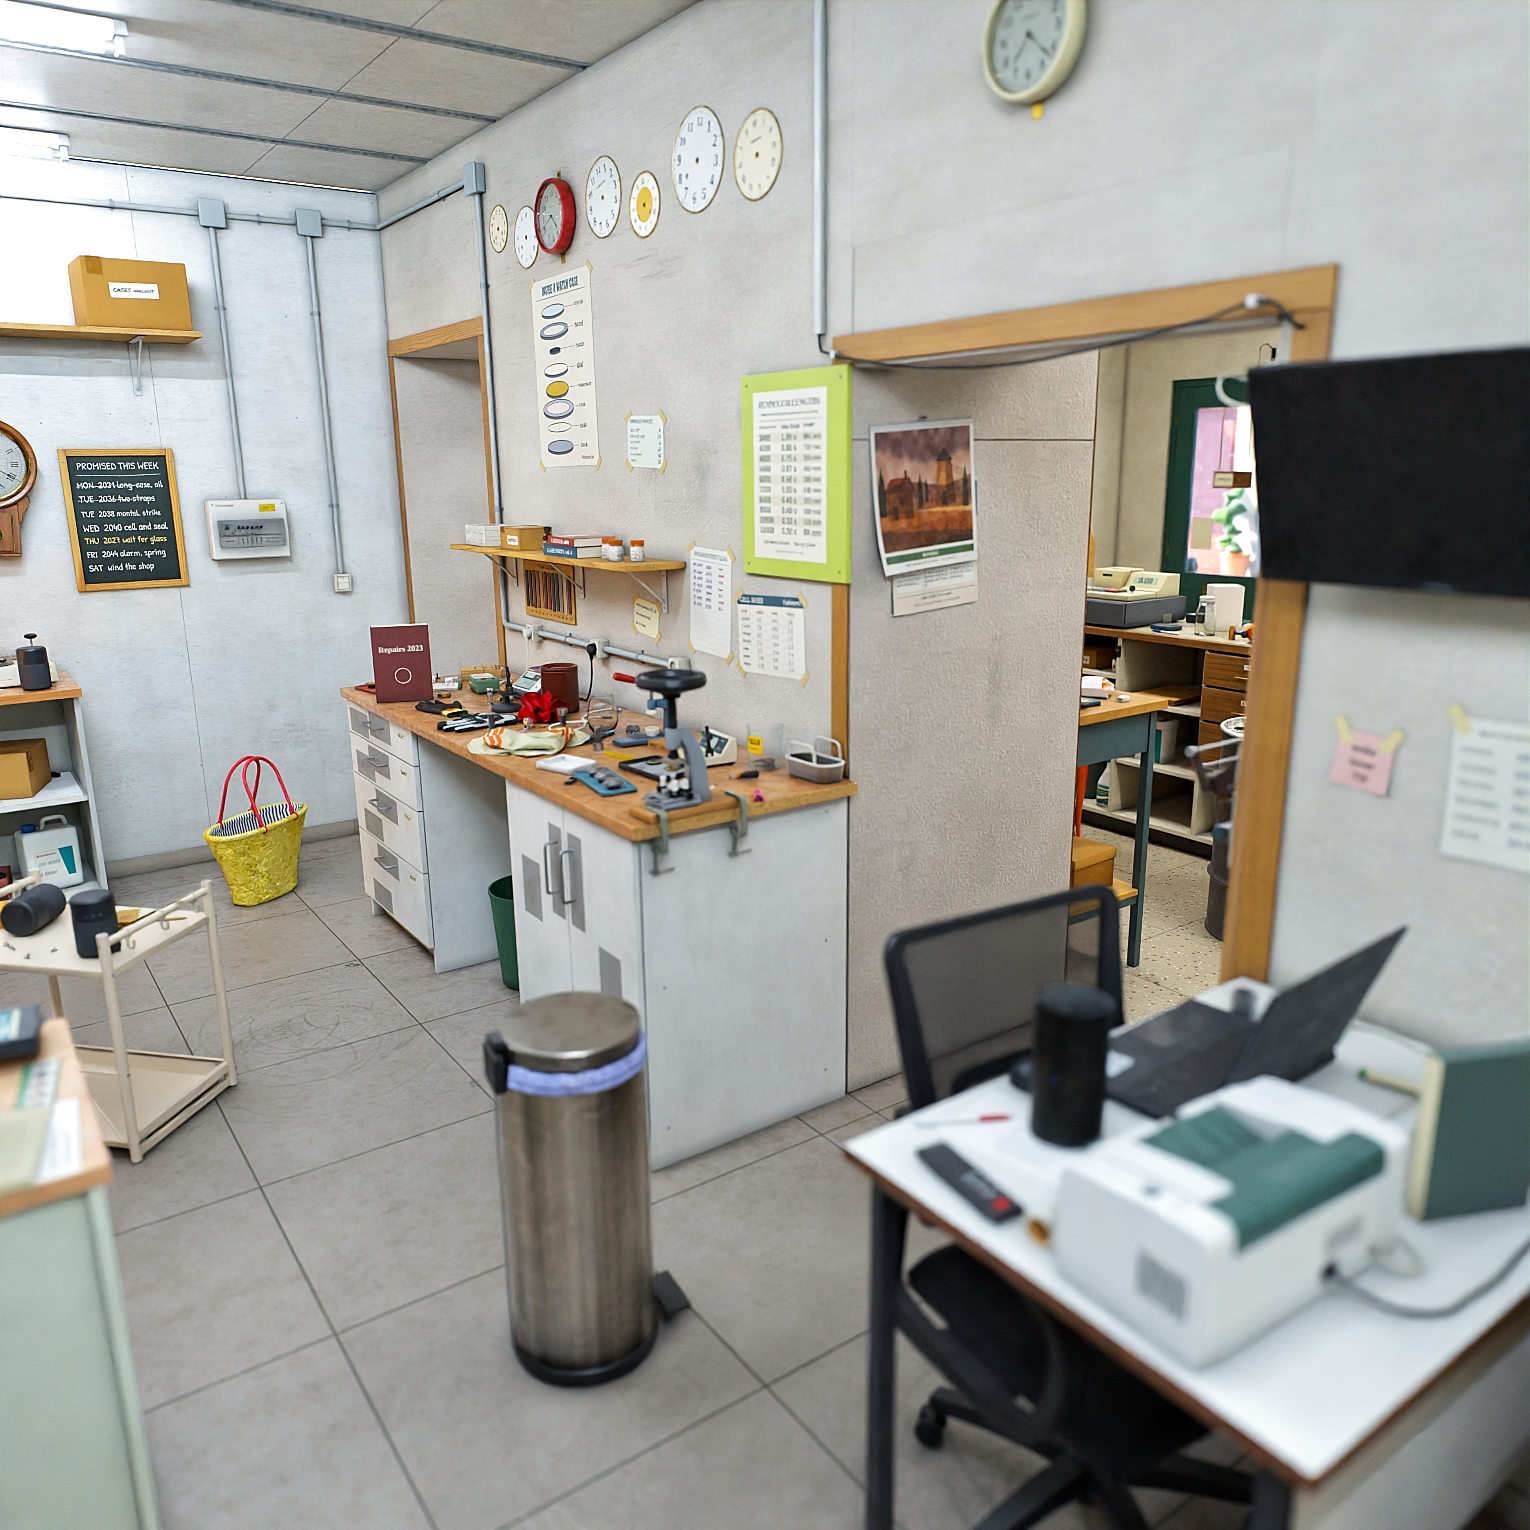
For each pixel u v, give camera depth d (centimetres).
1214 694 477.7
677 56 310.1
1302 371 168.8
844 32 258.5
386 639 393.6
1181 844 509.6
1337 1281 130.5
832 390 276.9
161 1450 204.3
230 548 486.7
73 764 468.8
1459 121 163.4
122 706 482.6
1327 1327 125.5
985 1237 140.7
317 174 469.0
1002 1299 169.9
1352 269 178.0
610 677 392.6
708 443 325.1
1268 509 181.8
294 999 377.7
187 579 485.9
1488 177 161.5
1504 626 168.3
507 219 404.2
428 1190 276.9
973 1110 168.3
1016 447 307.3
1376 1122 135.1
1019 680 324.9
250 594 502.4
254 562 500.9
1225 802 406.3
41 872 444.1
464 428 536.3
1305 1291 127.2
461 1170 284.6
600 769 297.7
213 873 496.9
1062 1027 153.7
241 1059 339.6
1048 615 326.6
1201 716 484.2
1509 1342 142.6
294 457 502.1
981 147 232.4
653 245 332.8
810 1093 308.2
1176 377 759.2
